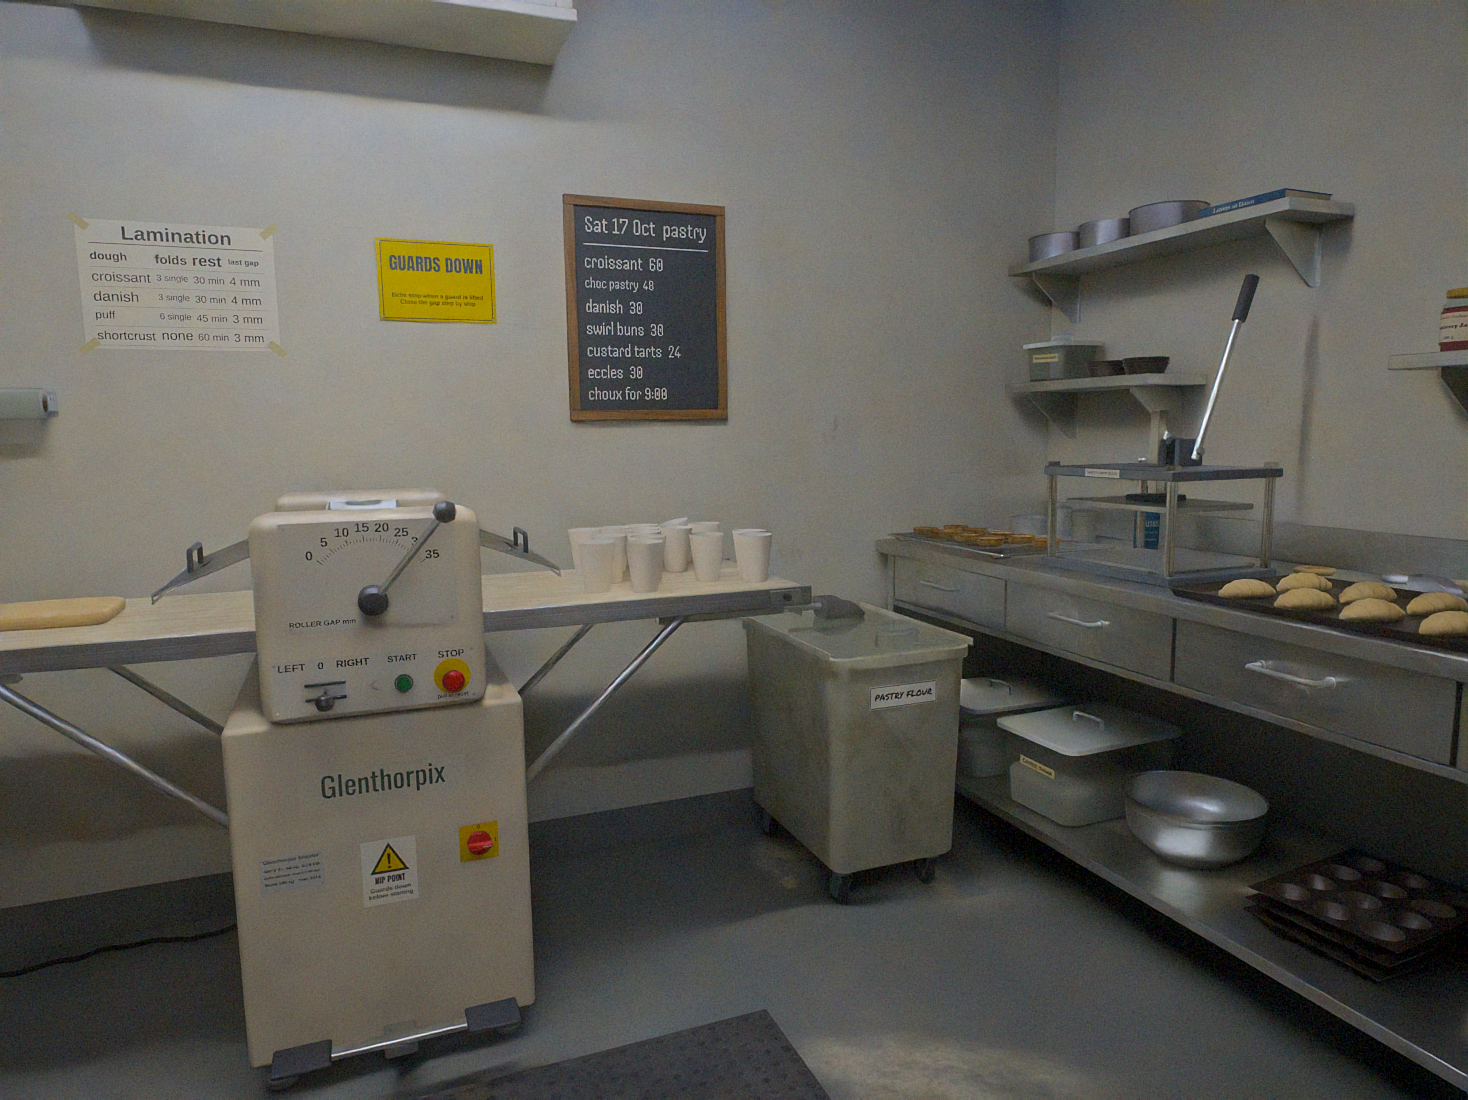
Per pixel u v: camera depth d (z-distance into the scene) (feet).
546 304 8.647
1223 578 7.091
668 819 9.703
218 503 7.856
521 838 6.339
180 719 7.940
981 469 10.617
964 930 7.857
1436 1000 5.638
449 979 6.270
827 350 9.744
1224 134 8.512
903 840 8.229
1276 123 8.038
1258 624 5.859
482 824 6.219
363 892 5.996
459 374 8.439
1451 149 6.794
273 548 5.500
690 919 8.089
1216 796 7.864
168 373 7.615
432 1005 6.248
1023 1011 6.761
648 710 9.482
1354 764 7.740
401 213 8.110
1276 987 7.010
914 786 8.188
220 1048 6.464
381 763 5.946
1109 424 10.009
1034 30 10.204
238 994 7.086
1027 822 8.238
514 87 8.327
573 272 8.639
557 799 9.240
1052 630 7.771
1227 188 8.516
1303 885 6.447
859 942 7.694
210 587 7.907
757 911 8.209
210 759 8.061
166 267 7.521
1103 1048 6.349
